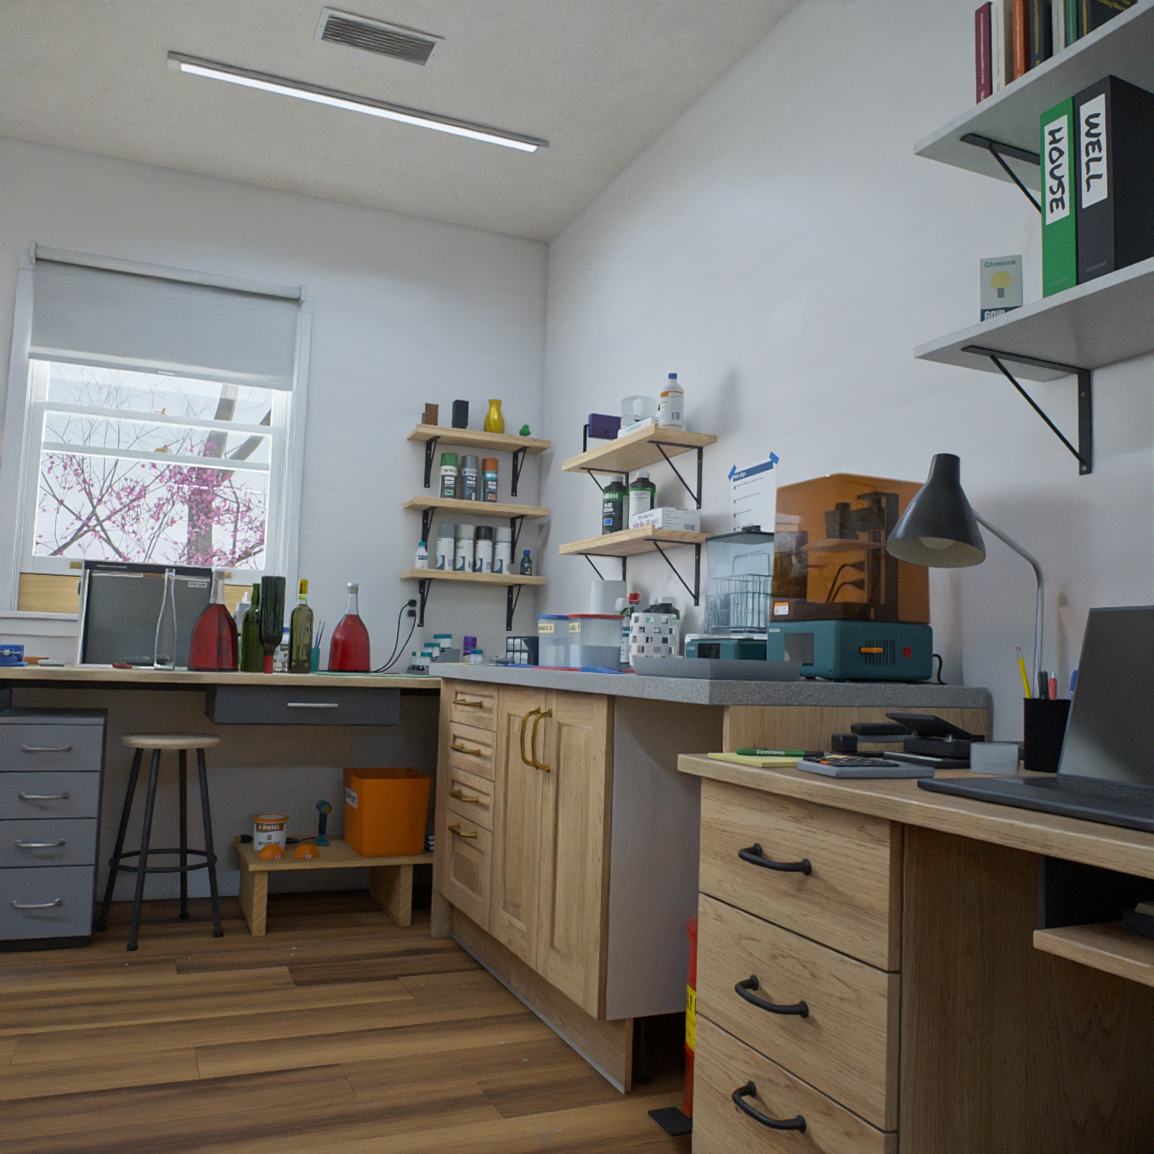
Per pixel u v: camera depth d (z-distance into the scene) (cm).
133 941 289.4
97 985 258.2
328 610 378.6
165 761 353.2
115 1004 245.0
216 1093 198.1
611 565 347.3
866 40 235.9
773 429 262.2
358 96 315.3
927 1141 113.0
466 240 408.9
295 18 276.5
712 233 297.5
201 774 310.5
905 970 113.1
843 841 120.9
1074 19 156.4
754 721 168.1
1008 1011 118.7
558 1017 238.0
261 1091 200.0
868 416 227.6
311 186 378.0
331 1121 188.3
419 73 301.8
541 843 237.2
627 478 339.1
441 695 321.4
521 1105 198.3
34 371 345.7
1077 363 170.6
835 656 182.3
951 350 166.4
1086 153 143.1
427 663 366.4
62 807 286.1
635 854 209.7
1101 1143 123.5
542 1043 231.2
